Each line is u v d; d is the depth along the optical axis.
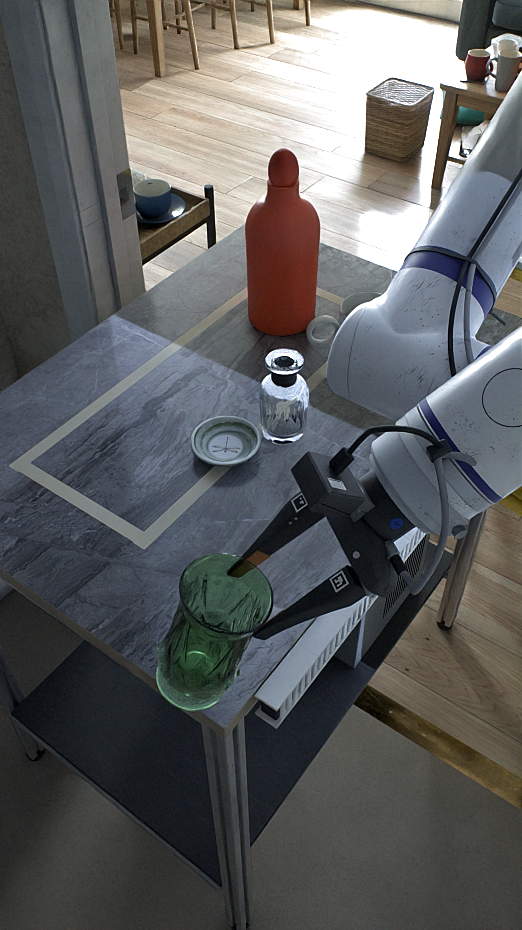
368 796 1.647
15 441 1.144
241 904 1.335
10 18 1.090
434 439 0.589
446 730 1.744
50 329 1.542
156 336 1.310
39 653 1.882
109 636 0.923
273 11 4.969
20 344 1.648
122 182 1.325
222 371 1.248
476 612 1.951
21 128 1.239
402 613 1.680
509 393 0.586
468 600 1.975
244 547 1.010
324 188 3.415
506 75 2.983
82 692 1.561
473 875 1.542
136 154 3.645
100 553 1.005
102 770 1.454
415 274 0.777
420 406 0.634
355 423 1.165
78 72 1.158
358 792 1.653
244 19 4.873
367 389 0.770
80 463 1.113
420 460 0.611
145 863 1.561
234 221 3.231
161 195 1.798
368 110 3.544
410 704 1.787
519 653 1.873
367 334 0.762
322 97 4.067
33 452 1.128
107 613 0.944
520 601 1.972
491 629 1.918
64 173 1.228
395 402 0.758
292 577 0.978
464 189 0.799
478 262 0.771
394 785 1.663
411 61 4.391
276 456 1.120
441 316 0.758
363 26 4.774
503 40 3.161
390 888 1.528
